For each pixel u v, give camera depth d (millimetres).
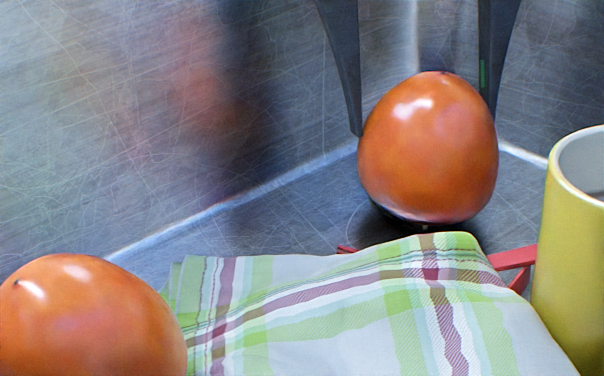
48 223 457
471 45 557
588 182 392
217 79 488
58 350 326
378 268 402
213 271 454
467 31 554
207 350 410
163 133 480
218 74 487
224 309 431
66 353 326
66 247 471
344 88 486
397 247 410
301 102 535
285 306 405
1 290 340
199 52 473
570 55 510
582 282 354
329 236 499
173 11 452
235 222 515
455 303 381
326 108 550
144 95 463
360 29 541
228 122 506
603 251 339
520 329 369
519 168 548
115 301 337
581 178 389
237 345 401
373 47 555
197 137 496
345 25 461
